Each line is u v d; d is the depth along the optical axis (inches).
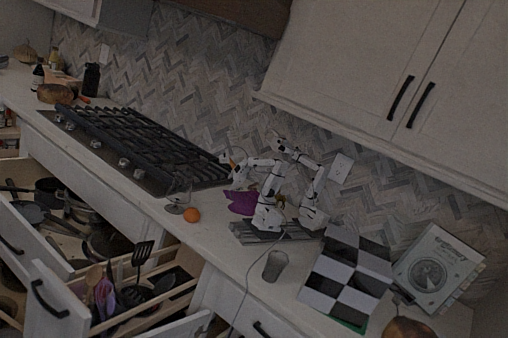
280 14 44.08
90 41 89.67
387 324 37.81
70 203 59.37
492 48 34.91
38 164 69.52
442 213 50.85
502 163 35.93
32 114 63.20
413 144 40.03
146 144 63.56
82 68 93.30
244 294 41.57
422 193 51.95
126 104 85.49
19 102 66.48
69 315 32.19
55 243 53.16
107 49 86.09
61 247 57.31
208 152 69.81
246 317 41.83
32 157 68.04
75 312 31.53
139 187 51.46
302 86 46.48
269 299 38.53
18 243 50.52
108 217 54.70
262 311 40.35
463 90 36.83
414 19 38.30
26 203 62.76
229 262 41.84
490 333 38.23
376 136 42.21
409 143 40.24
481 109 36.22
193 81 72.72
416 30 38.36
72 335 32.59
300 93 46.67
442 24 36.63
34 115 63.08
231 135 69.50
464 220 49.42
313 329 36.03
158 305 46.83
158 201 49.56
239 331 43.96
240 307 39.98
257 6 40.16
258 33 61.62
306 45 45.54
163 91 77.96
